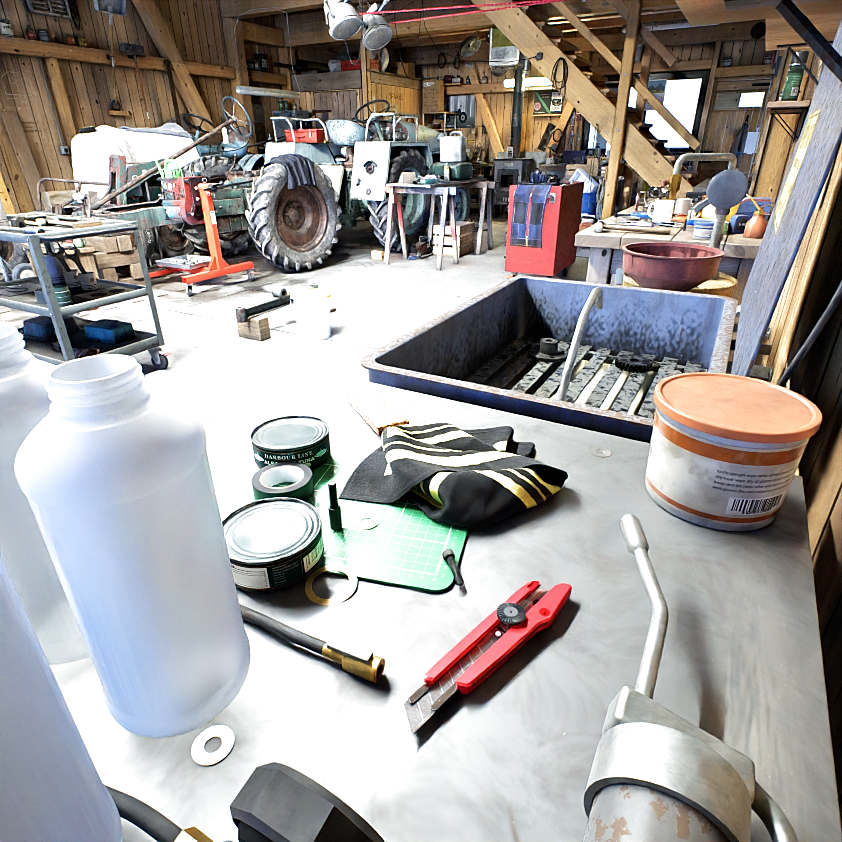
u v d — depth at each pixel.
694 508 0.504
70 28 6.420
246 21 8.461
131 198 6.220
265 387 3.047
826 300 0.892
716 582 0.444
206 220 4.878
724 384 0.542
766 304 0.637
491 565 0.464
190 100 7.766
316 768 0.314
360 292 4.987
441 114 10.420
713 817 0.231
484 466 0.570
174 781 0.308
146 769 0.314
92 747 0.326
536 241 4.782
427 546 0.481
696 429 0.472
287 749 0.324
